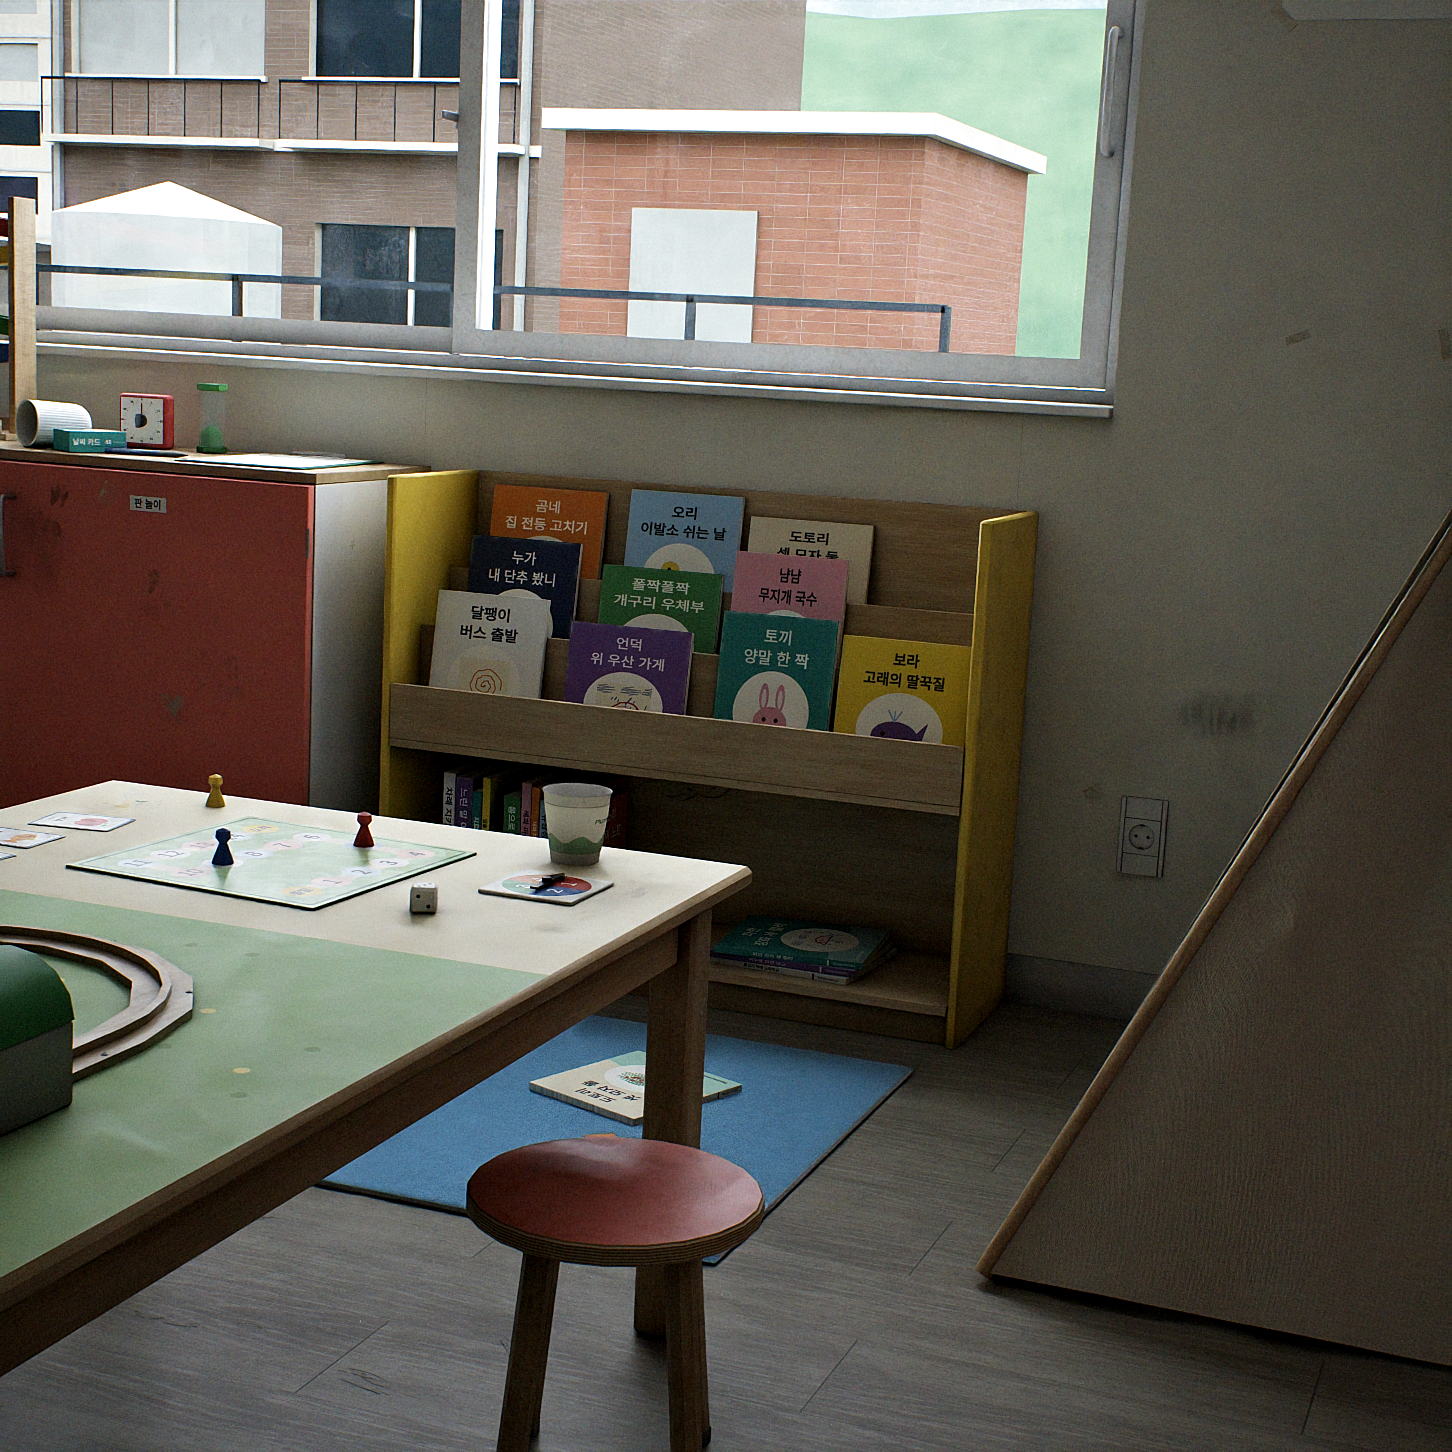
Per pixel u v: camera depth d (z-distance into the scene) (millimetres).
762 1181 2853
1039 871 3686
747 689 3574
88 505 3761
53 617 3817
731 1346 2399
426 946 2012
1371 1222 2510
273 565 3649
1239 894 2630
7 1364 1368
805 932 3711
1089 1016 3669
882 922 3771
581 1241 1939
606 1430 2203
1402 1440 2272
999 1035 3541
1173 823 3596
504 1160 2119
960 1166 2963
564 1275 2558
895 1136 3063
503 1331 2408
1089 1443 2228
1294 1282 2489
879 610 3598
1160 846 3600
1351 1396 2362
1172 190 3464
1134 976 3644
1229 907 2628
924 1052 3436
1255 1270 2517
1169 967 2620
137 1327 2378
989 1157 3001
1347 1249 2500
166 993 1788
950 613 3556
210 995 1836
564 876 2261
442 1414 2219
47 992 1543
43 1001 1536
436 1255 2596
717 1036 3437
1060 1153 2596
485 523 3935
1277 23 3378
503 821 3794
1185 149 3449
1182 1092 2581
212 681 3721
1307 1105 2564
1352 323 3396
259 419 4097
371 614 3831
